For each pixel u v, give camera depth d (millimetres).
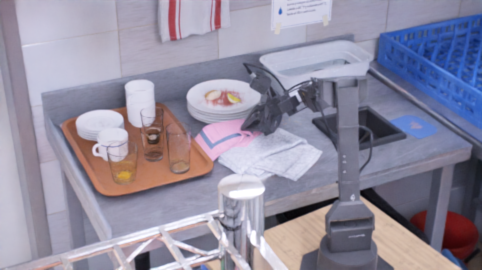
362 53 2369
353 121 1590
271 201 1850
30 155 2180
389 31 2565
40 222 2294
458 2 2642
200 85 2269
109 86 2177
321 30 2440
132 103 2102
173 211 1808
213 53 2302
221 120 2141
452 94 2228
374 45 2564
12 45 2013
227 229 409
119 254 390
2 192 2388
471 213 3063
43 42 2056
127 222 1770
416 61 2350
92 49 2124
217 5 2159
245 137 2048
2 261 2501
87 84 2156
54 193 2279
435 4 2600
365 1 2465
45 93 2106
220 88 2269
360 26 2502
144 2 2129
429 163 2037
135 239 404
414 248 1794
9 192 2399
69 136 2066
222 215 408
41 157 2206
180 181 1918
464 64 2484
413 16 2582
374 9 2495
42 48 2060
